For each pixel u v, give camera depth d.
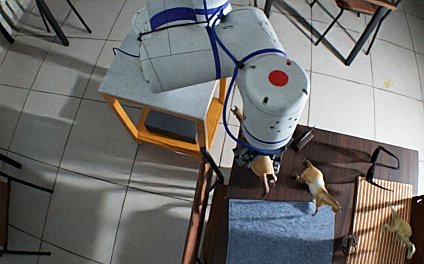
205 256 1.203
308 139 1.054
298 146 1.045
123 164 1.814
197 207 0.948
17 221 1.657
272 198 1.003
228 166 1.809
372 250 0.918
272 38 0.483
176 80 0.493
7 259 1.550
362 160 1.046
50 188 1.749
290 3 2.290
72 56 2.116
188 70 0.484
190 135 1.615
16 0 2.181
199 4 0.898
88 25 2.226
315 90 1.994
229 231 0.960
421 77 2.055
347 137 1.080
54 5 2.345
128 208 1.716
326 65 2.069
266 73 0.433
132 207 1.719
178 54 0.472
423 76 2.060
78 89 2.008
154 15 0.491
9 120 1.927
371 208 0.976
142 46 0.477
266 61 0.443
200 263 1.348
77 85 2.020
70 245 1.620
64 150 1.844
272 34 0.491
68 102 1.972
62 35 2.027
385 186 1.004
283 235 0.952
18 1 2.216
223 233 0.962
